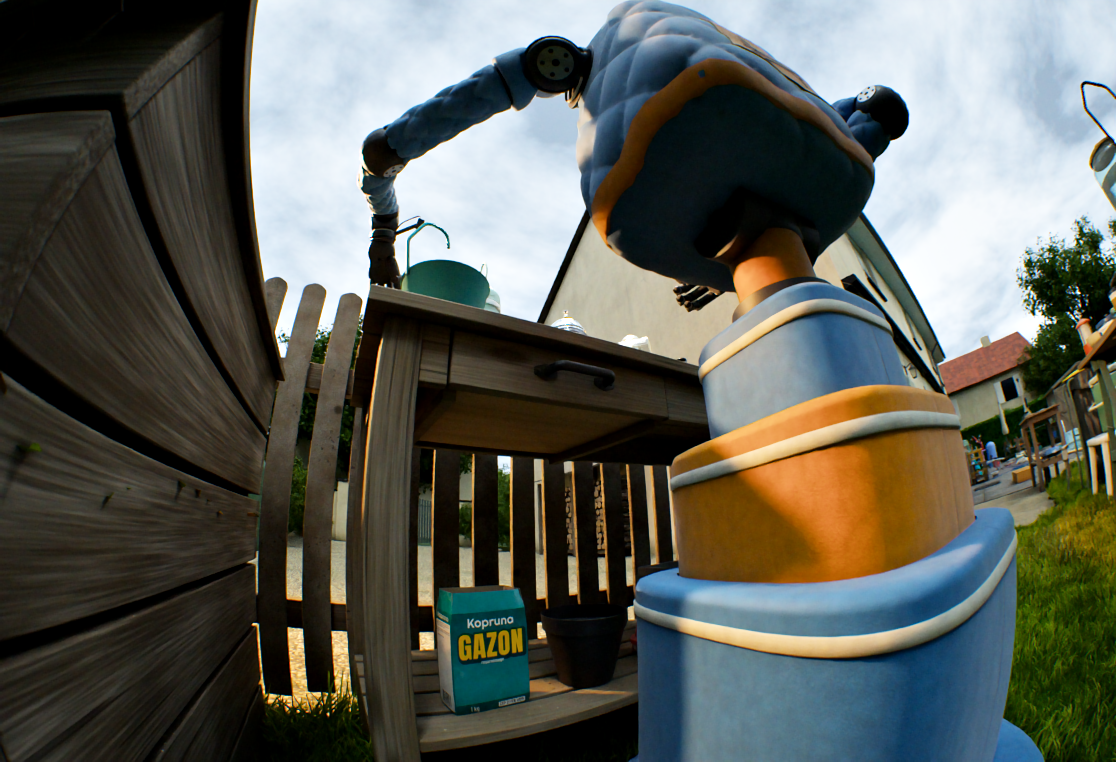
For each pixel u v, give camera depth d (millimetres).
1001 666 105
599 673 527
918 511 173
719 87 298
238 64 175
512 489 1109
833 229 430
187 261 238
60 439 96
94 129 73
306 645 679
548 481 1176
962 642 103
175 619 220
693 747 205
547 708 446
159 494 226
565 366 576
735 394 346
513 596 534
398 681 345
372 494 416
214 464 381
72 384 107
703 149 346
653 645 290
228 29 144
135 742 81
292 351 910
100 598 111
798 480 227
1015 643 329
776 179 365
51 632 59
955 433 225
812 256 414
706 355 395
